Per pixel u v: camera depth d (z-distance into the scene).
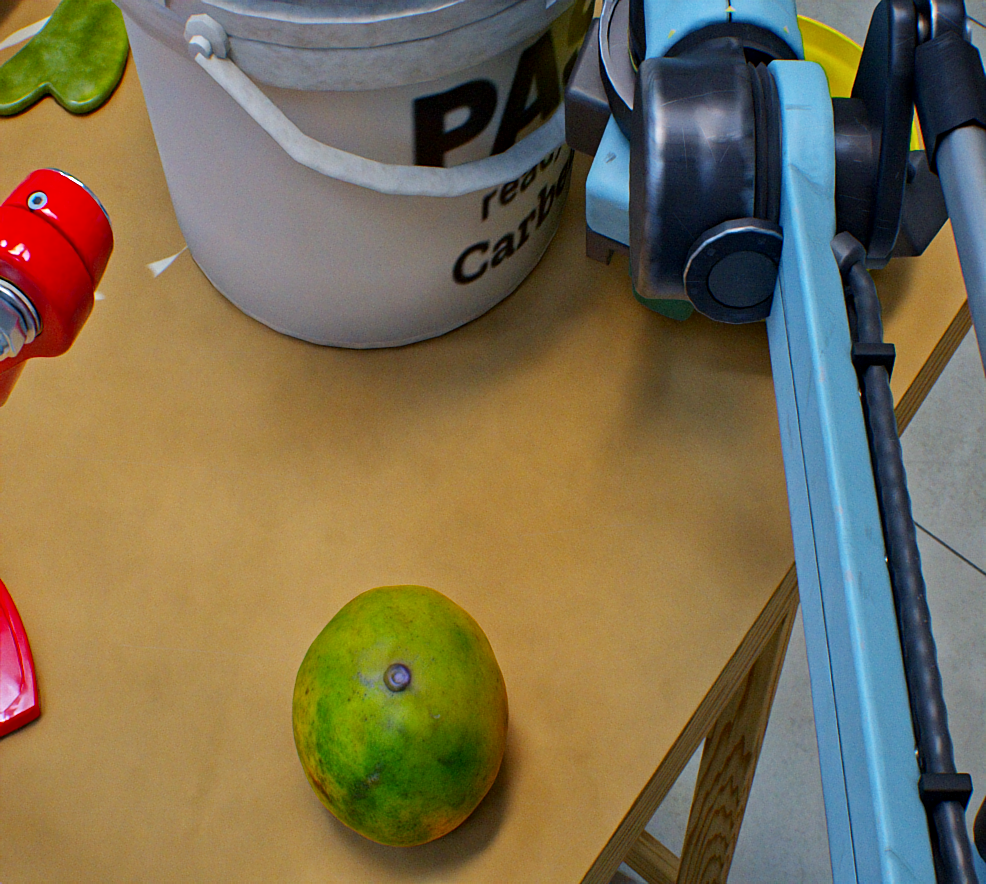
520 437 0.710
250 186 0.660
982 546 1.634
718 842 1.160
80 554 0.679
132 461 0.702
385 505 0.692
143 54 0.656
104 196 0.778
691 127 0.431
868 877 0.324
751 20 0.458
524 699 0.647
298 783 0.629
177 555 0.679
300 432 0.710
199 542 0.682
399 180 0.618
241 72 0.590
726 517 0.690
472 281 0.715
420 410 0.716
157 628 0.662
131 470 0.700
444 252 0.690
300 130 0.626
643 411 0.717
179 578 0.674
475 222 0.686
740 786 1.091
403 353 0.732
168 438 0.708
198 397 0.719
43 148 0.794
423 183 0.624
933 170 0.405
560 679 0.652
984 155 0.389
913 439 1.699
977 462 1.684
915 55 0.418
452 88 0.620
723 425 0.713
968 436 1.701
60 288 0.415
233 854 0.614
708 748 1.091
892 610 0.359
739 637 0.661
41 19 0.839
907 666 0.362
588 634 0.662
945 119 0.398
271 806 0.624
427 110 0.624
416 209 0.664
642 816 0.651
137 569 0.676
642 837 1.270
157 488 0.696
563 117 0.673
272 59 0.586
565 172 0.736
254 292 0.719
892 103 0.422
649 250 0.438
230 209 0.681
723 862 1.174
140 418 0.714
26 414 0.714
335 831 0.619
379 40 0.578
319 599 0.669
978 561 1.625
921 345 0.736
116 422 0.713
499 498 0.694
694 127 0.431
